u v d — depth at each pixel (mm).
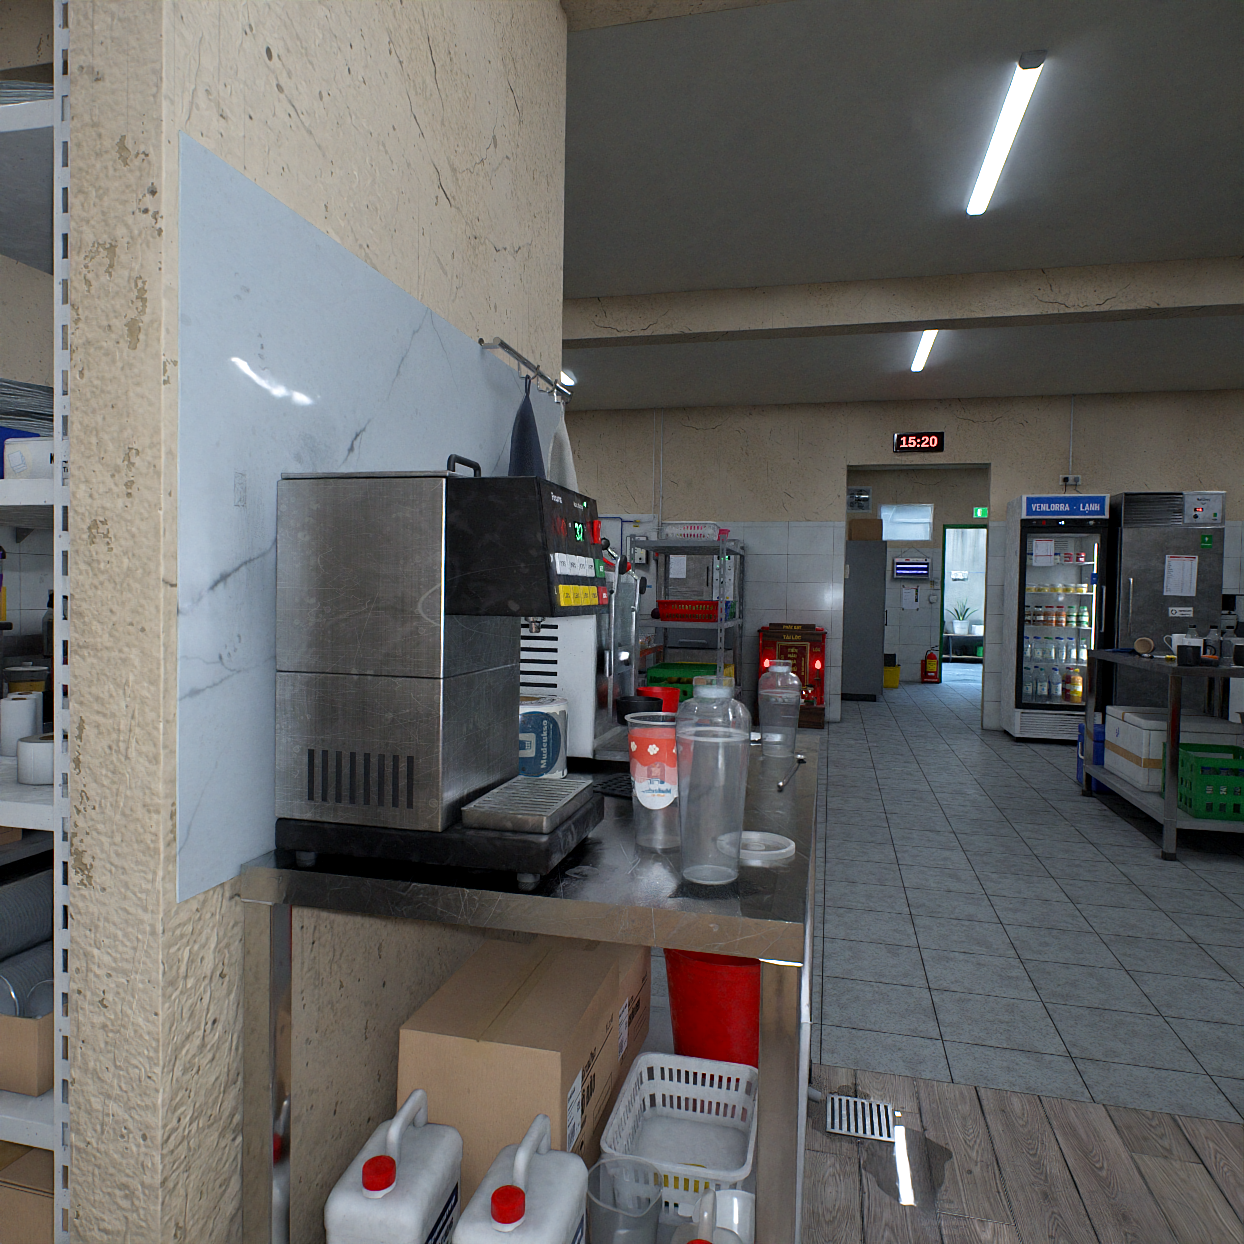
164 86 893
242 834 1034
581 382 7189
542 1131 1136
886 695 10019
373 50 1285
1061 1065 2102
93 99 911
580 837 1070
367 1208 1060
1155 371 6520
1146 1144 1802
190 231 927
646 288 4947
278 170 1075
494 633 1112
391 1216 1053
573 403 7994
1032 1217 1583
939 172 3539
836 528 7760
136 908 922
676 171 3571
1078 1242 1522
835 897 3249
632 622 1826
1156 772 4319
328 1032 1232
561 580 980
